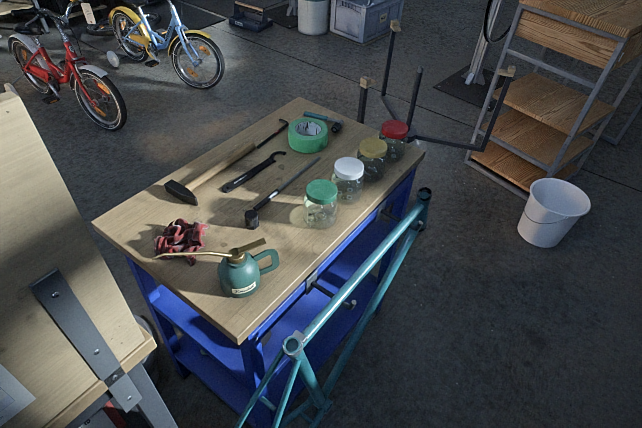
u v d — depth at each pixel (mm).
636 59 3845
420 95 3234
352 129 1347
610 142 2868
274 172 1180
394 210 1413
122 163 2518
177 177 1149
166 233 981
